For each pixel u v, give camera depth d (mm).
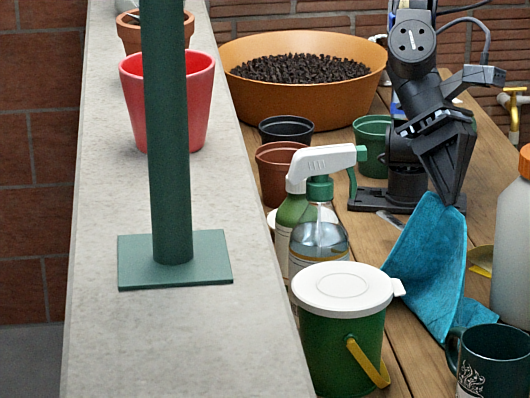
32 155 3060
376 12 3001
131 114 1246
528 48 3087
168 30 928
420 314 1511
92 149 1279
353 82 2101
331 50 2358
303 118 1984
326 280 1366
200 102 1234
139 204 1145
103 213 1127
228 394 842
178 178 984
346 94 2111
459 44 3059
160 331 924
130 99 1232
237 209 1132
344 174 1974
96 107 1403
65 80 2985
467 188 1916
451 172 1463
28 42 2932
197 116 1240
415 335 1494
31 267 3195
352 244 1733
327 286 1353
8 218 3126
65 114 3023
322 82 2203
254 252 1047
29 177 3084
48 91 2992
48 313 3261
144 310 955
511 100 3045
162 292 982
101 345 906
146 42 936
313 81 2234
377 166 1942
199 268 1010
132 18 1480
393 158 1782
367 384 1369
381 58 2234
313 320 1330
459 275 1463
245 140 2123
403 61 1406
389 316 1538
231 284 993
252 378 861
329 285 1355
